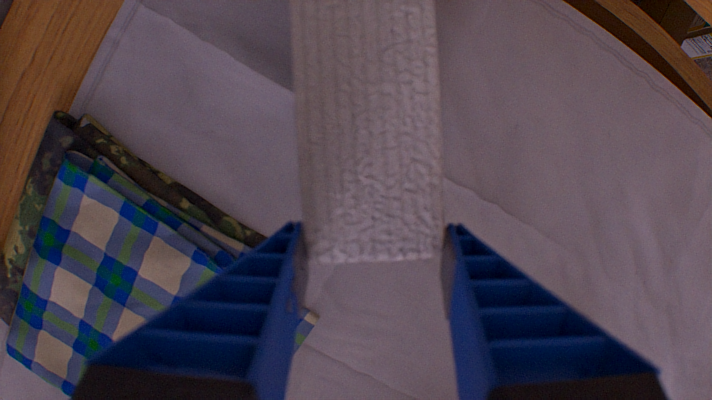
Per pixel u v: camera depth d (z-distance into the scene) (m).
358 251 0.143
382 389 0.310
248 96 0.285
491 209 0.291
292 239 0.141
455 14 0.276
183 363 0.105
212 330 0.115
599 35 0.274
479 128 0.285
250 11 0.280
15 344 0.290
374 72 0.136
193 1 0.280
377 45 0.135
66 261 0.285
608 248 0.292
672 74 0.326
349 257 0.144
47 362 0.296
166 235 0.282
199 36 0.280
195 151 0.293
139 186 0.284
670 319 0.297
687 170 0.283
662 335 0.299
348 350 0.306
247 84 0.282
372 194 0.140
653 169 0.284
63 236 0.282
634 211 0.288
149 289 0.288
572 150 0.284
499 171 0.288
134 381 0.088
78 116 0.292
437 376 0.307
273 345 0.107
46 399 0.324
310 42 0.135
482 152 0.287
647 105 0.278
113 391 0.085
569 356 0.100
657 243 0.290
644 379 0.085
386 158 0.139
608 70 0.277
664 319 0.297
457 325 0.127
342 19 0.134
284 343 0.121
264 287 0.123
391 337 0.304
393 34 0.134
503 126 0.284
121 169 0.286
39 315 0.289
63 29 0.285
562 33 0.275
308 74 0.137
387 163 0.139
